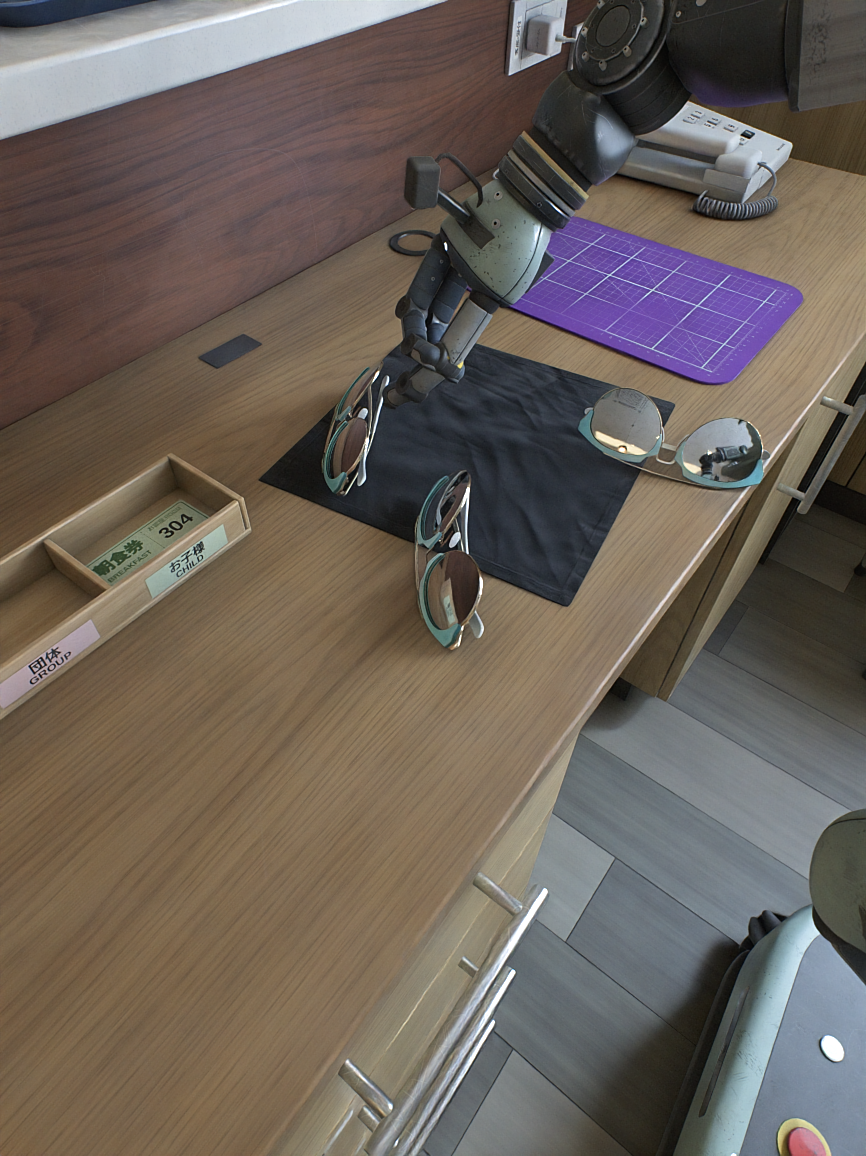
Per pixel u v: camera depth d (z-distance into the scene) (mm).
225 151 656
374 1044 473
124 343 665
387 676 461
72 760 421
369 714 443
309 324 726
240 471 583
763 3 382
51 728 434
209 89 618
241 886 377
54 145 544
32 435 607
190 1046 333
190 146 628
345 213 807
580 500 568
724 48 400
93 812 401
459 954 609
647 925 1088
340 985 349
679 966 1054
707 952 1067
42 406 631
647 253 828
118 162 586
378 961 356
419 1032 639
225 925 365
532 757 427
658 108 457
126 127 579
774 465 866
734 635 1436
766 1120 729
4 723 435
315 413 634
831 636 1439
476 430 621
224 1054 331
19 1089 323
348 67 720
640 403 584
